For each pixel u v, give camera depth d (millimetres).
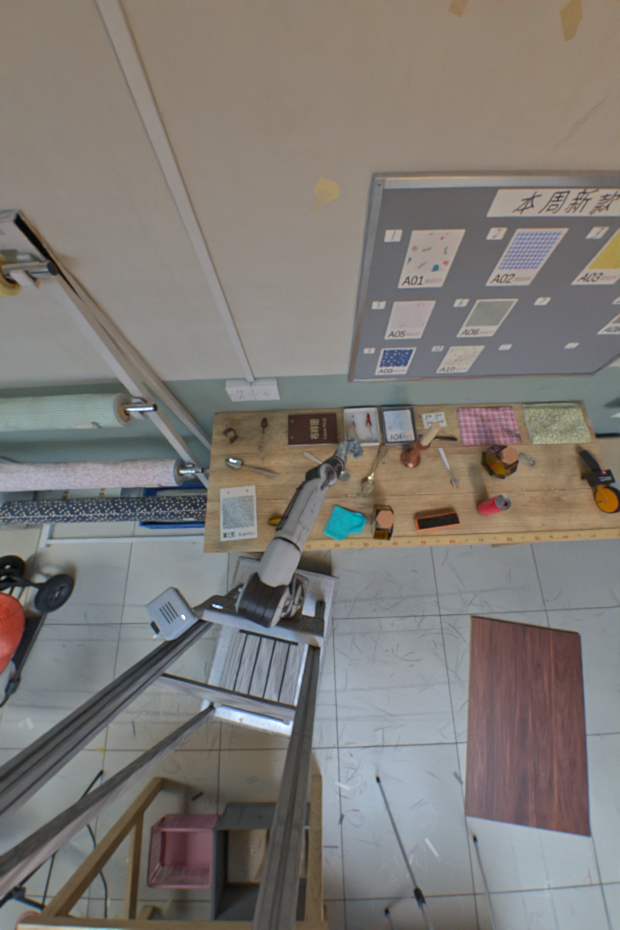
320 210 560
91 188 510
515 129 456
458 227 585
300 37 367
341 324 833
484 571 1833
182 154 474
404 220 570
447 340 886
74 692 1660
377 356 946
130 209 545
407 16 353
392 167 501
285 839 443
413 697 1638
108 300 730
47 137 443
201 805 1501
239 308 770
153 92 407
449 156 488
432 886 1392
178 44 367
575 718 1578
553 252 636
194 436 1489
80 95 404
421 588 1808
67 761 528
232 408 1245
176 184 501
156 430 1412
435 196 533
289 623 1143
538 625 1737
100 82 394
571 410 1241
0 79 383
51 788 1524
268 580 707
